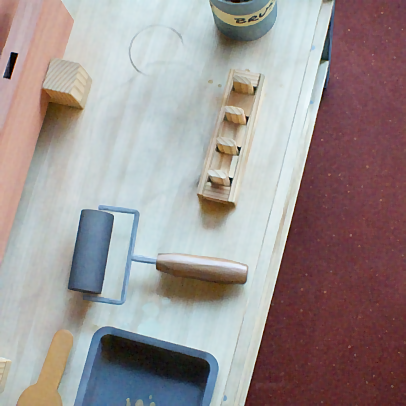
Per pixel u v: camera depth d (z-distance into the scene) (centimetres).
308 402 163.0
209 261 96.7
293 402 163.3
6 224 98.9
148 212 101.3
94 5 107.0
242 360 122.5
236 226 99.9
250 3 93.1
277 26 103.8
